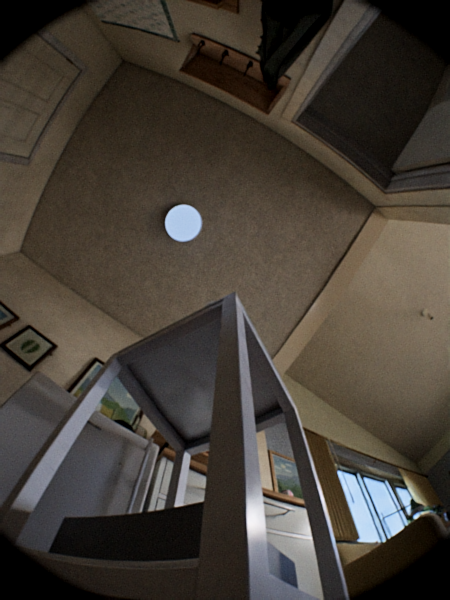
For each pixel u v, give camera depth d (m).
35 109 1.395
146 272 2.356
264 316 2.438
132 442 0.803
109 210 2.223
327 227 2.235
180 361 0.748
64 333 1.854
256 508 0.167
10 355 1.330
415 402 3.250
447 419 3.096
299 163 2.106
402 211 1.802
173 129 2.046
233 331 0.469
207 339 0.731
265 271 2.340
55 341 1.719
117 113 1.996
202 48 1.188
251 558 0.117
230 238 2.277
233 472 0.191
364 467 2.568
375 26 1.632
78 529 0.254
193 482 0.833
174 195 2.192
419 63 1.716
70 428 0.444
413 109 1.891
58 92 1.482
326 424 3.013
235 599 0.088
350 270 2.310
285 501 0.938
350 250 2.267
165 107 1.992
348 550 0.983
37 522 0.383
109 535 0.235
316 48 0.791
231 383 0.321
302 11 0.509
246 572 0.105
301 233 2.254
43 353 1.537
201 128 2.044
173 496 0.616
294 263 2.318
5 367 1.235
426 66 1.714
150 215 2.235
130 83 1.918
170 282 2.375
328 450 2.363
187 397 0.778
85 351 1.850
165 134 2.058
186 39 1.162
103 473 0.634
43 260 2.335
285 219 2.229
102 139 2.058
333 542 0.338
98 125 2.021
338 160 1.826
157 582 0.112
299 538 0.775
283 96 1.386
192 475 0.860
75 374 1.598
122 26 1.170
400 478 2.668
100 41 1.398
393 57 1.737
